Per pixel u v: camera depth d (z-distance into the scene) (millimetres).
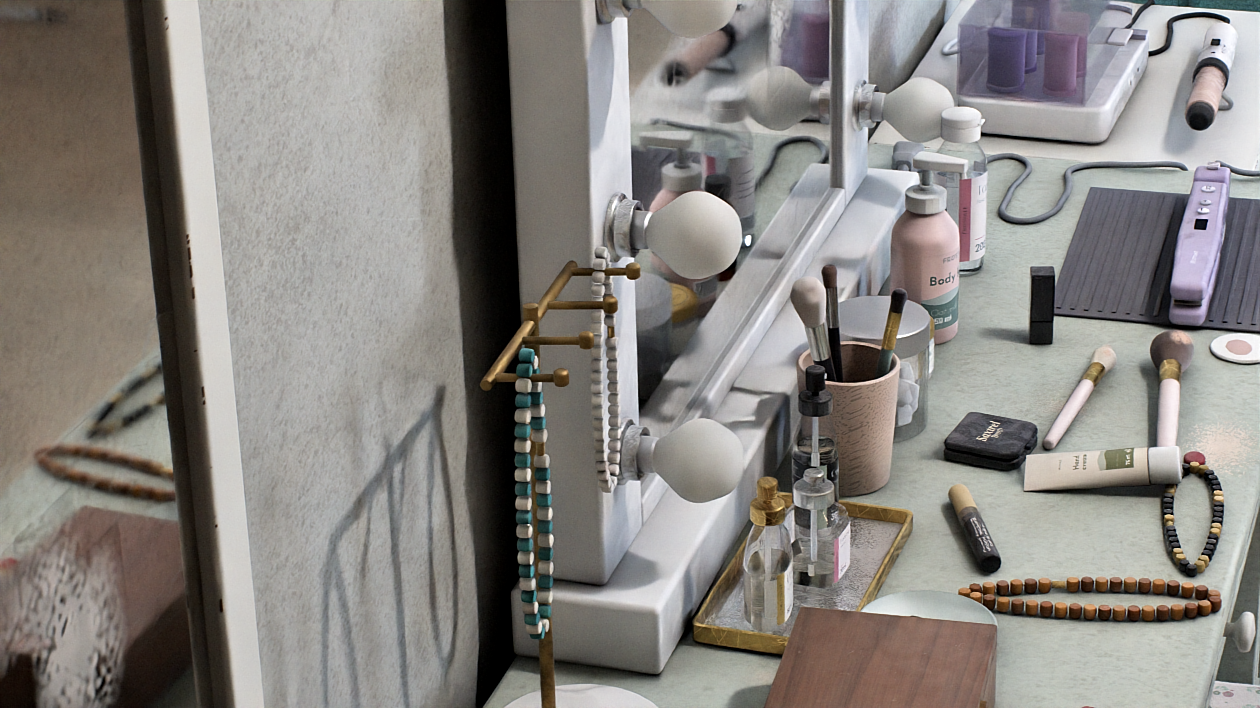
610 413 1978
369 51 1777
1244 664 2702
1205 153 2986
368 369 1830
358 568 1849
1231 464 2331
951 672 1945
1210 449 2357
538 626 1835
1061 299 2615
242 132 1614
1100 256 2702
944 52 3257
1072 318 2589
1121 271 2670
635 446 2053
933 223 2506
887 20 3173
